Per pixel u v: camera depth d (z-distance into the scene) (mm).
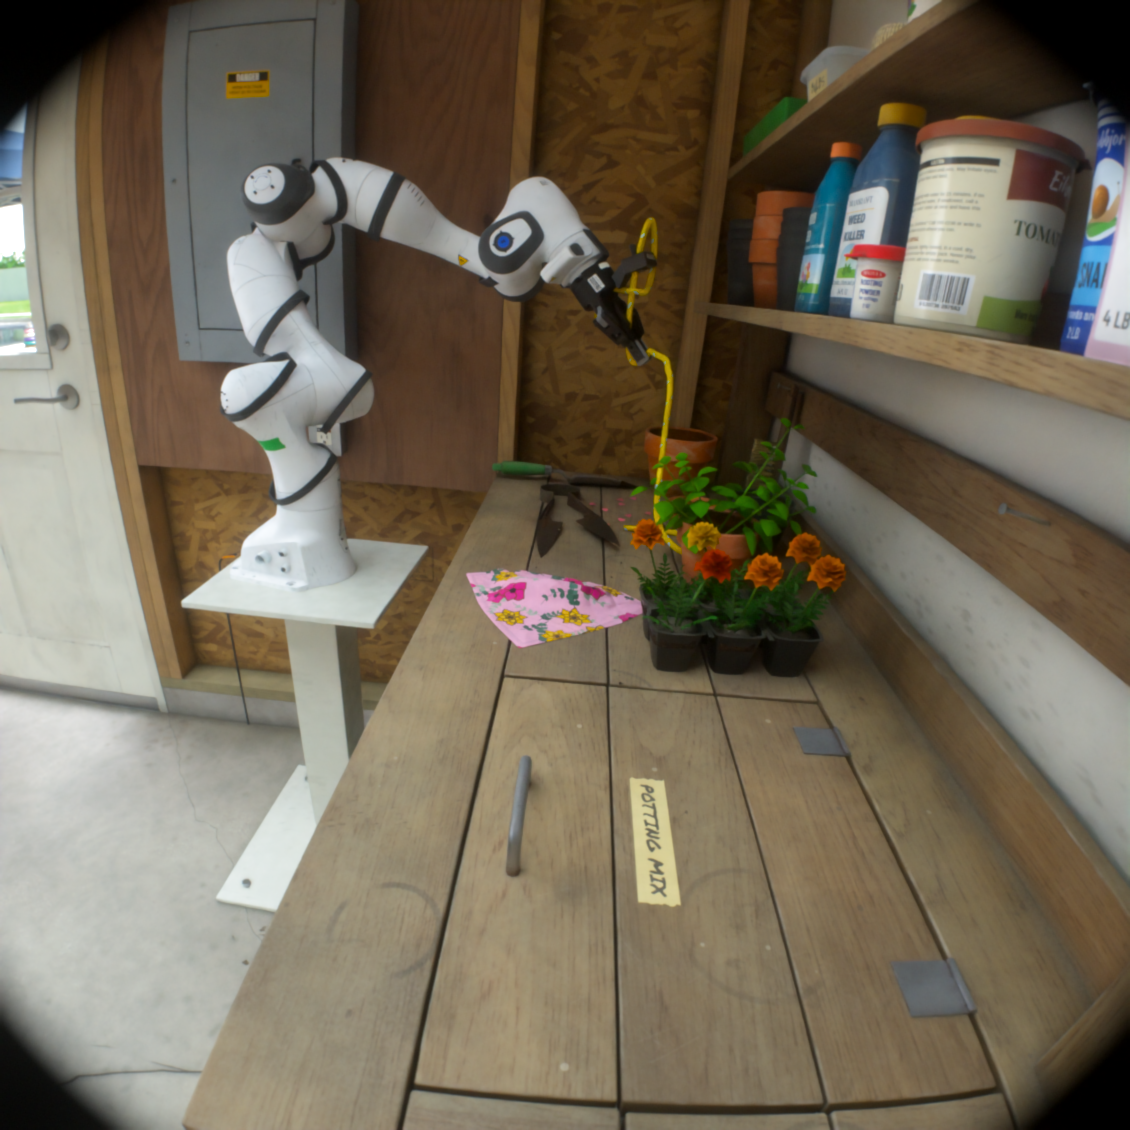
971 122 349
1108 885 369
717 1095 314
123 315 1341
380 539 1662
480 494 1598
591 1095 312
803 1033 348
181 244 1184
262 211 931
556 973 378
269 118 1081
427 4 1070
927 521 658
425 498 1608
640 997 367
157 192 1225
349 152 1165
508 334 1344
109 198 1228
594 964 385
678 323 1404
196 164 1116
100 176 1206
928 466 663
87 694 1829
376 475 1493
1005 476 570
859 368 919
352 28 1064
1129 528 418
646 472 1557
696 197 1289
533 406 1497
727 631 697
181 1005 1069
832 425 940
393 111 1159
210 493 1621
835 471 984
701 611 723
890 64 481
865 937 412
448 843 464
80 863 1316
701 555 860
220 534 1672
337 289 1221
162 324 1350
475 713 608
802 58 1114
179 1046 997
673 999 367
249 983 347
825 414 971
